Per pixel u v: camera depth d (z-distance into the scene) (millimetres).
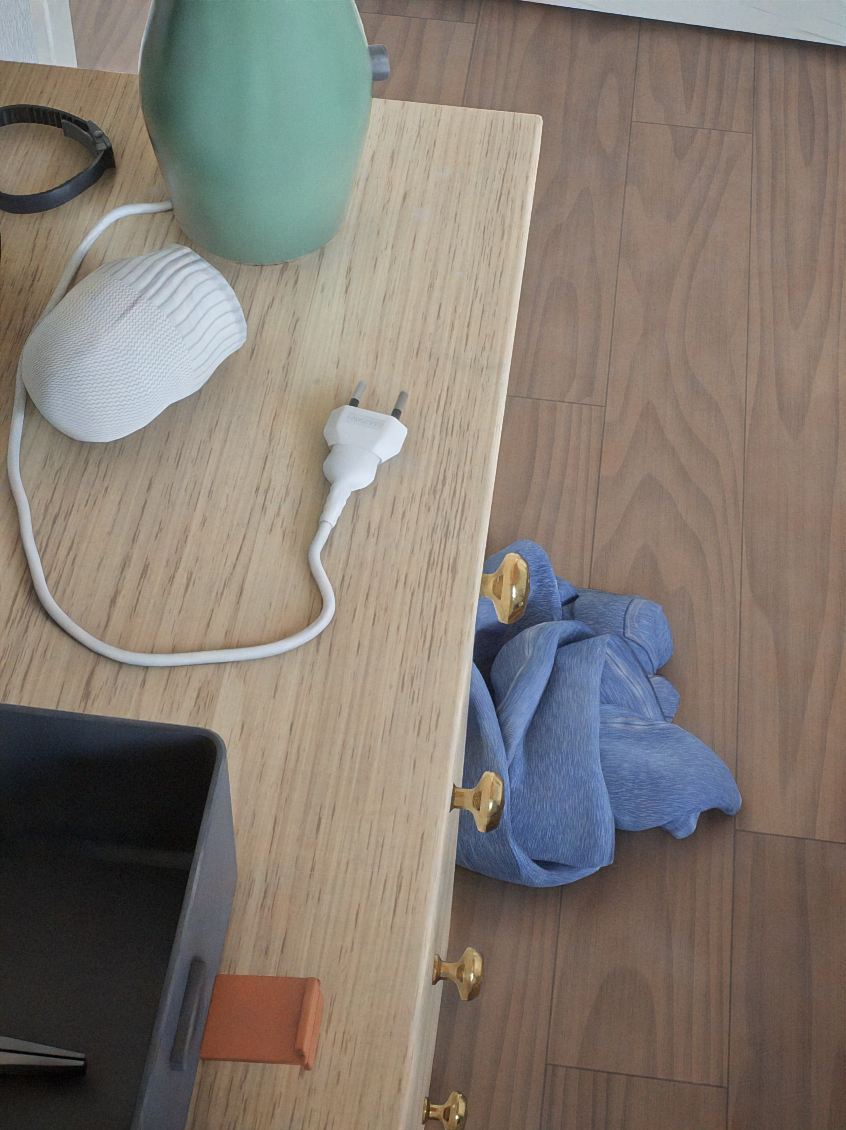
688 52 2519
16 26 1618
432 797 703
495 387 836
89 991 646
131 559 770
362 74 822
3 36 1586
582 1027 1641
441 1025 1638
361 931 667
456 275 881
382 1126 623
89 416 770
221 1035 574
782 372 2148
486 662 1805
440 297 871
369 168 927
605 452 2064
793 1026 1647
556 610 1840
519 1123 1585
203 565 769
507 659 1755
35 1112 619
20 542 774
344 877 681
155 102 815
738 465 2057
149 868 676
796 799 1792
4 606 753
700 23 2539
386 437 798
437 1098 1597
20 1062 617
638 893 1724
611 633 1815
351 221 903
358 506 791
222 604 757
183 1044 572
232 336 812
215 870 617
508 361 849
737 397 2121
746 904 1720
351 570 769
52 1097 622
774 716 1851
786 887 1732
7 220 896
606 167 2366
